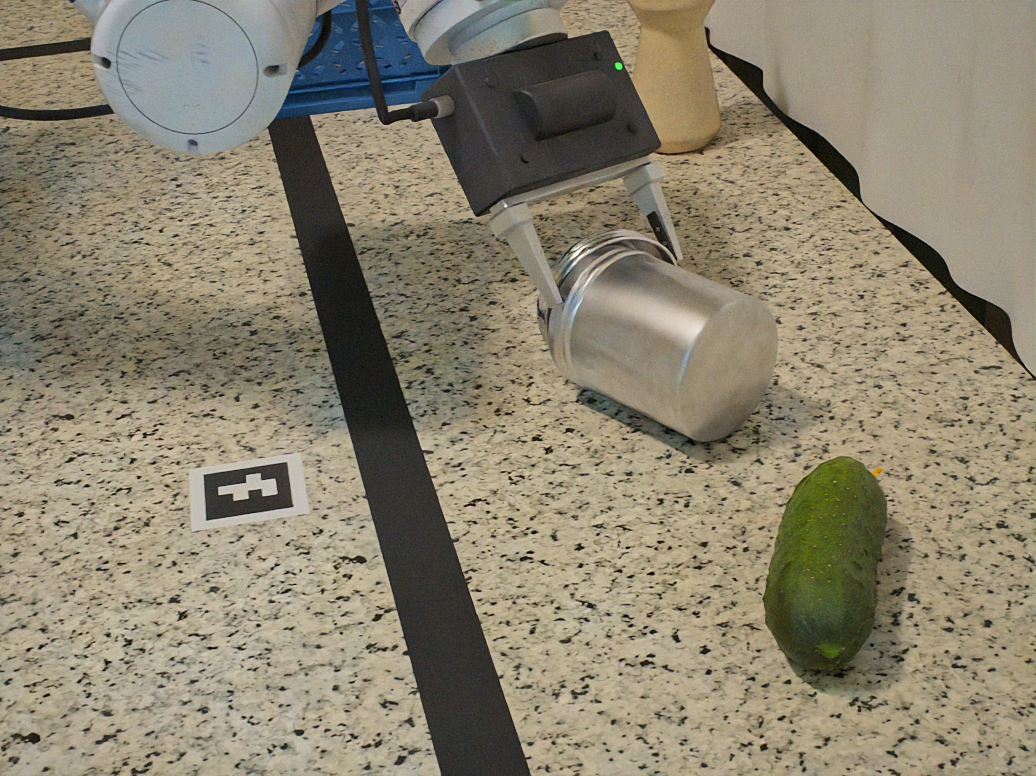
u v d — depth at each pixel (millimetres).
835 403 940
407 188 1242
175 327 1069
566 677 750
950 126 1054
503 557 832
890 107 1105
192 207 1235
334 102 1386
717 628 773
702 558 821
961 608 775
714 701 730
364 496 887
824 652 718
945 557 810
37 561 853
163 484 909
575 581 811
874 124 1129
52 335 1070
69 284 1134
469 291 1089
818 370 973
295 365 1016
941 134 1066
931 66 1057
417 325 1052
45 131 1392
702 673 747
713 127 1264
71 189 1279
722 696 732
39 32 1631
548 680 749
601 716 726
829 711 720
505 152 906
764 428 922
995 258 1016
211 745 725
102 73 831
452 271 1116
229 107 838
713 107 1262
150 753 723
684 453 905
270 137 1349
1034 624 762
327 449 930
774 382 964
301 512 877
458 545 843
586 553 830
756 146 1272
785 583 732
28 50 1583
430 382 988
